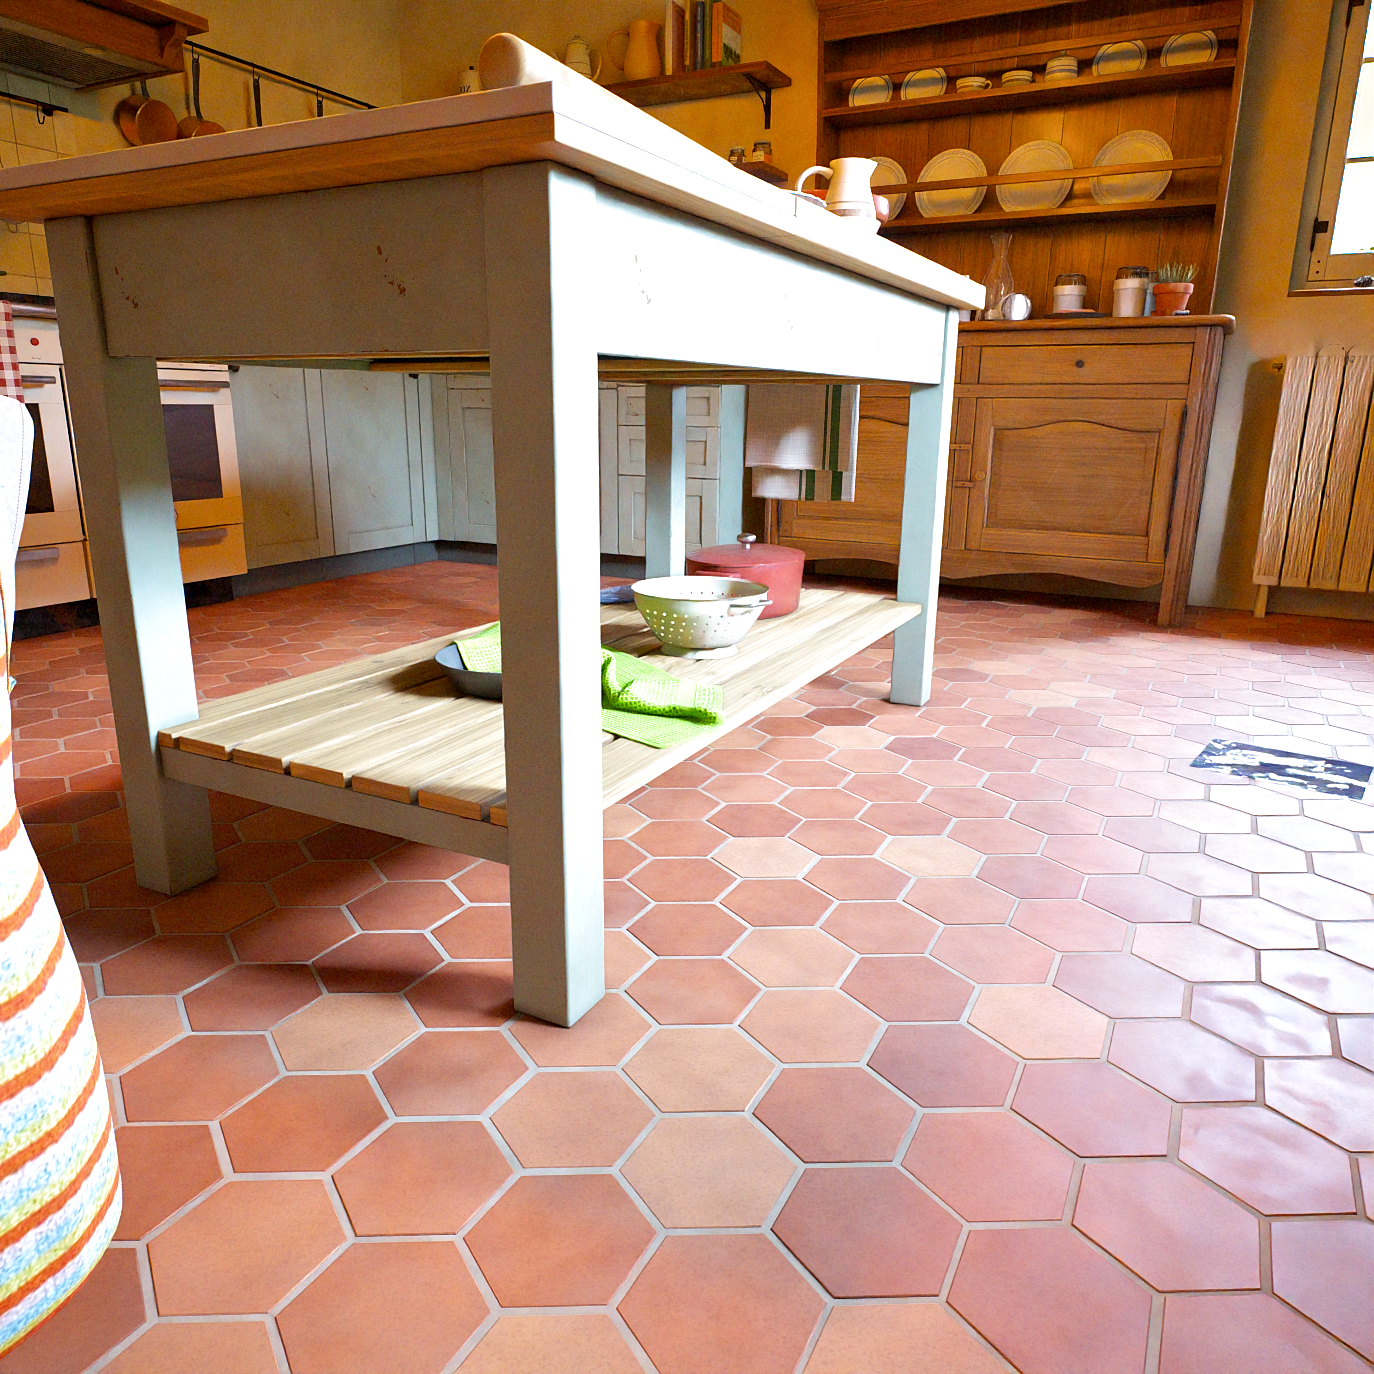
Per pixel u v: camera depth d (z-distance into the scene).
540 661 1.018
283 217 1.053
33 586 2.837
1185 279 3.361
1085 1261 0.818
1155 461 3.145
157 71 3.161
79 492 2.913
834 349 1.580
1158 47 3.252
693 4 3.743
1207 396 3.037
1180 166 3.153
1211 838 1.631
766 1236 0.840
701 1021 1.132
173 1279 0.793
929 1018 1.142
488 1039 1.097
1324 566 3.260
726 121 3.957
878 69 3.488
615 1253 0.821
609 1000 1.171
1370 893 1.449
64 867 1.490
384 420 3.988
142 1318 0.759
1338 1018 1.149
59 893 1.411
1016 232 3.561
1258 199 3.237
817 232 1.331
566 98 0.836
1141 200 3.336
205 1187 0.886
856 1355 0.735
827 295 1.525
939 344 2.104
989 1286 0.794
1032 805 1.759
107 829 1.624
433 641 1.871
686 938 1.309
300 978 1.209
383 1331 0.751
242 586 3.582
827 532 3.671
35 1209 0.491
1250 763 1.977
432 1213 0.860
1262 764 1.972
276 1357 0.730
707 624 1.894
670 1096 1.009
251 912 1.364
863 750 2.034
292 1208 0.864
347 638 2.957
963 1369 0.725
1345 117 3.163
